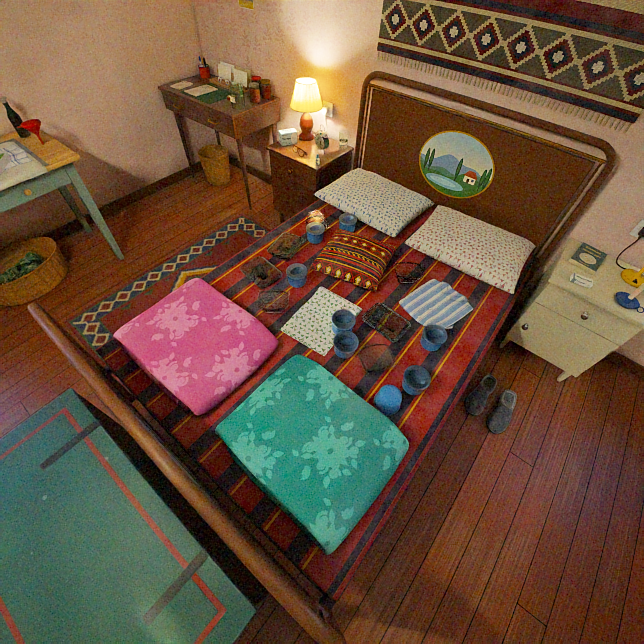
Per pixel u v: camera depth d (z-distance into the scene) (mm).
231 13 2139
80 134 2195
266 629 1167
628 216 1470
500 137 1560
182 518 970
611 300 1407
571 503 1461
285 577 806
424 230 1683
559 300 1524
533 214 1680
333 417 1064
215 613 796
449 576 1285
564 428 1680
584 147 1423
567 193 1522
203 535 1021
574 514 1433
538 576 1289
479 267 1542
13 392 1680
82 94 2082
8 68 1742
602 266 1544
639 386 1847
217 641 765
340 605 1219
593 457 1591
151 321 1236
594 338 1523
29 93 1872
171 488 1238
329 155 2093
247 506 983
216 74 2579
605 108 1291
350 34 1758
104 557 854
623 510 1445
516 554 1336
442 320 1427
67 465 990
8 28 1656
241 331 1254
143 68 2277
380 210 1755
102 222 2071
